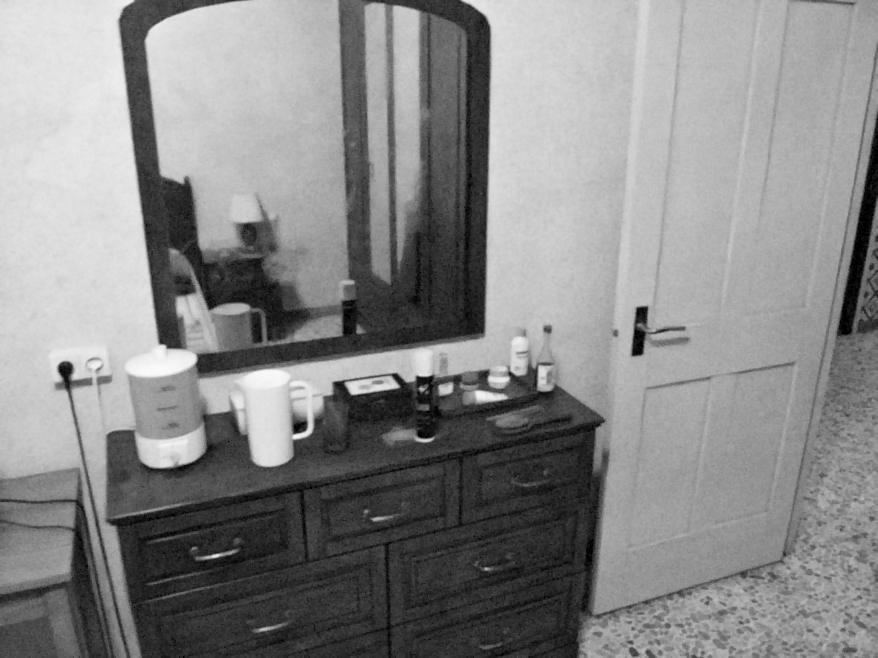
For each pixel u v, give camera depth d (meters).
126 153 1.700
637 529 2.373
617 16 2.075
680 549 2.459
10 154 1.608
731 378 2.287
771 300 2.261
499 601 2.016
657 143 1.918
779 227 2.178
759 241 2.167
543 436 1.881
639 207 1.962
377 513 1.767
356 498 1.732
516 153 2.089
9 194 1.632
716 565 2.554
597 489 2.631
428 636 1.958
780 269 2.233
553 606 2.108
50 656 2.020
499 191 2.106
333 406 2.006
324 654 1.840
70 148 1.651
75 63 1.602
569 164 2.167
